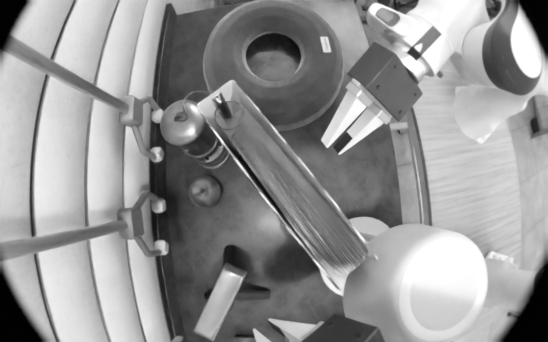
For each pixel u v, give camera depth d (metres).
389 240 0.289
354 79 0.318
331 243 0.266
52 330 0.152
